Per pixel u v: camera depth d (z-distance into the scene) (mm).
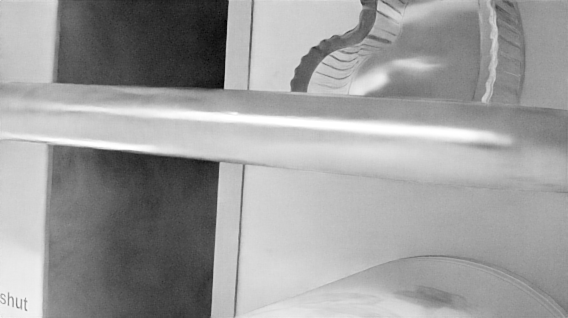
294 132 177
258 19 382
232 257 390
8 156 413
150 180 471
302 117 177
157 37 465
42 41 398
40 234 400
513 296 276
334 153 172
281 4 375
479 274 291
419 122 160
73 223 420
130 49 446
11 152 411
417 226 338
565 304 300
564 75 300
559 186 156
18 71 408
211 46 511
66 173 412
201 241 520
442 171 159
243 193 388
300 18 369
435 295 253
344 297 243
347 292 251
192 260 513
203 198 518
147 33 457
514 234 313
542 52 305
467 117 156
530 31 308
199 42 500
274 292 379
